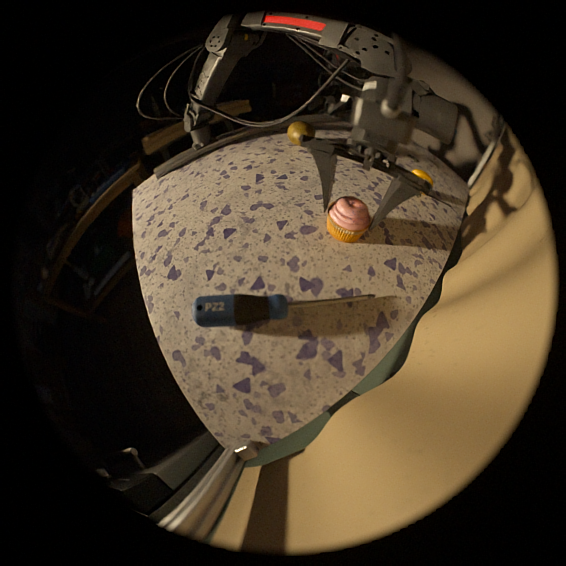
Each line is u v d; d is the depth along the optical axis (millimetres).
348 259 218
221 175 305
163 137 458
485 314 68
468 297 105
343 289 202
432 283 201
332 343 178
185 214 263
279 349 178
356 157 152
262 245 229
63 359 591
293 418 147
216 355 175
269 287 205
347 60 65
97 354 763
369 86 76
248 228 241
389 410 94
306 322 188
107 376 704
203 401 153
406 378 132
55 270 307
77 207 373
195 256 226
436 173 357
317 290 203
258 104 1964
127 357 791
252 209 257
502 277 60
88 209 376
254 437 137
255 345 180
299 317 191
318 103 295
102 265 780
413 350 160
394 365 290
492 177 128
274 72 1243
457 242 427
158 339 180
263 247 227
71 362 657
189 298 202
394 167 141
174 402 706
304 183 282
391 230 238
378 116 62
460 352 82
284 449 254
